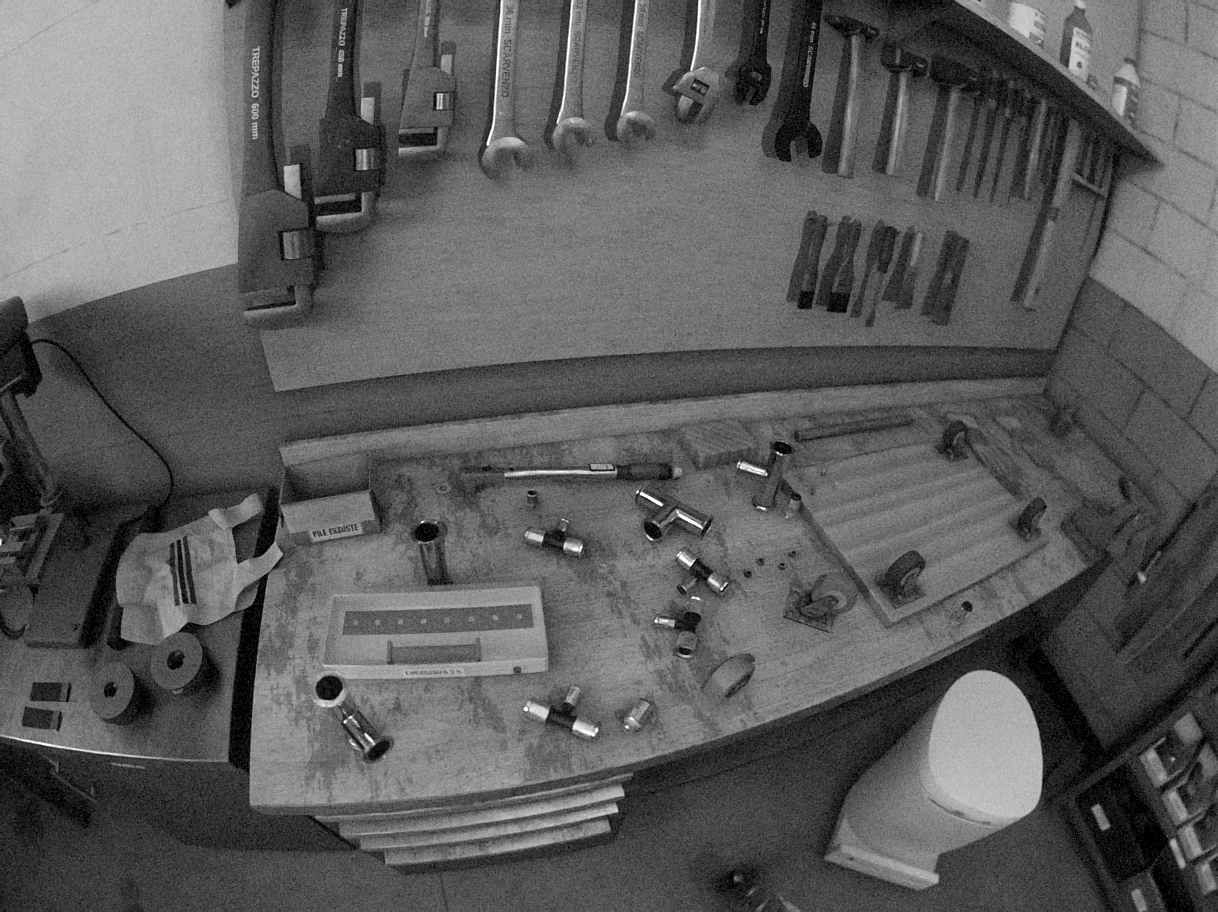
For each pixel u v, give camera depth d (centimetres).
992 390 151.6
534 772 63.9
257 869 103.0
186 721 62.2
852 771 145.9
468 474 98.5
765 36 68.8
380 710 67.8
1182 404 104.6
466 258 86.4
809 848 126.6
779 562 94.7
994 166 97.6
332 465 93.0
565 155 79.6
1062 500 115.8
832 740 155.0
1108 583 138.0
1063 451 135.1
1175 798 73.4
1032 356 153.1
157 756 56.0
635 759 66.6
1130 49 77.4
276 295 72.9
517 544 94.4
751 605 87.8
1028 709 106.4
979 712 107.2
